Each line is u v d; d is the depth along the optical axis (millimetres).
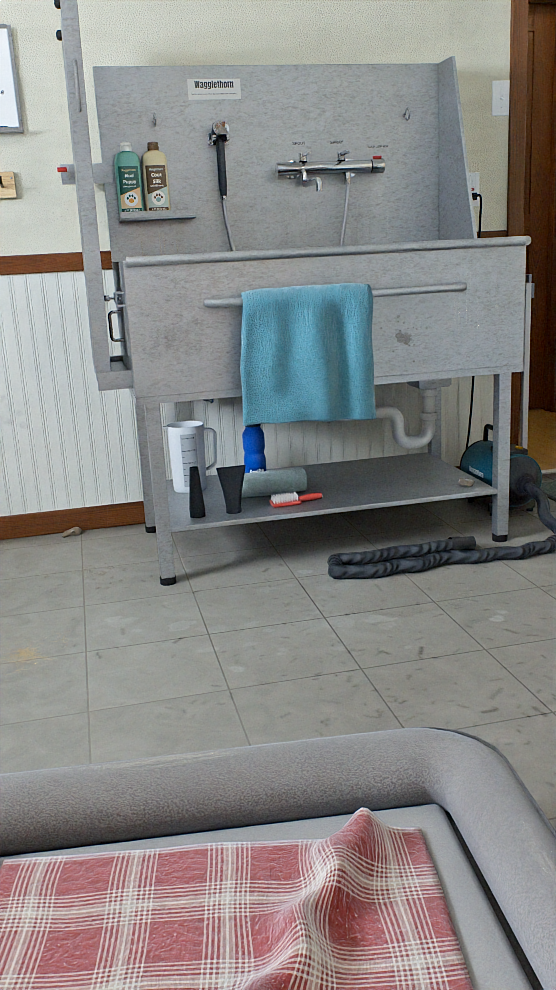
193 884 1185
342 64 2857
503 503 2742
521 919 1043
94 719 1833
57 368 2971
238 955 1065
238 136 2841
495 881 1120
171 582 2558
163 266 2305
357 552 2634
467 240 2461
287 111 2855
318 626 2227
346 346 2391
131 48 2774
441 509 3148
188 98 2778
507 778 1255
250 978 1023
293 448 3234
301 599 2405
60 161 2811
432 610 2287
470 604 2311
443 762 1326
